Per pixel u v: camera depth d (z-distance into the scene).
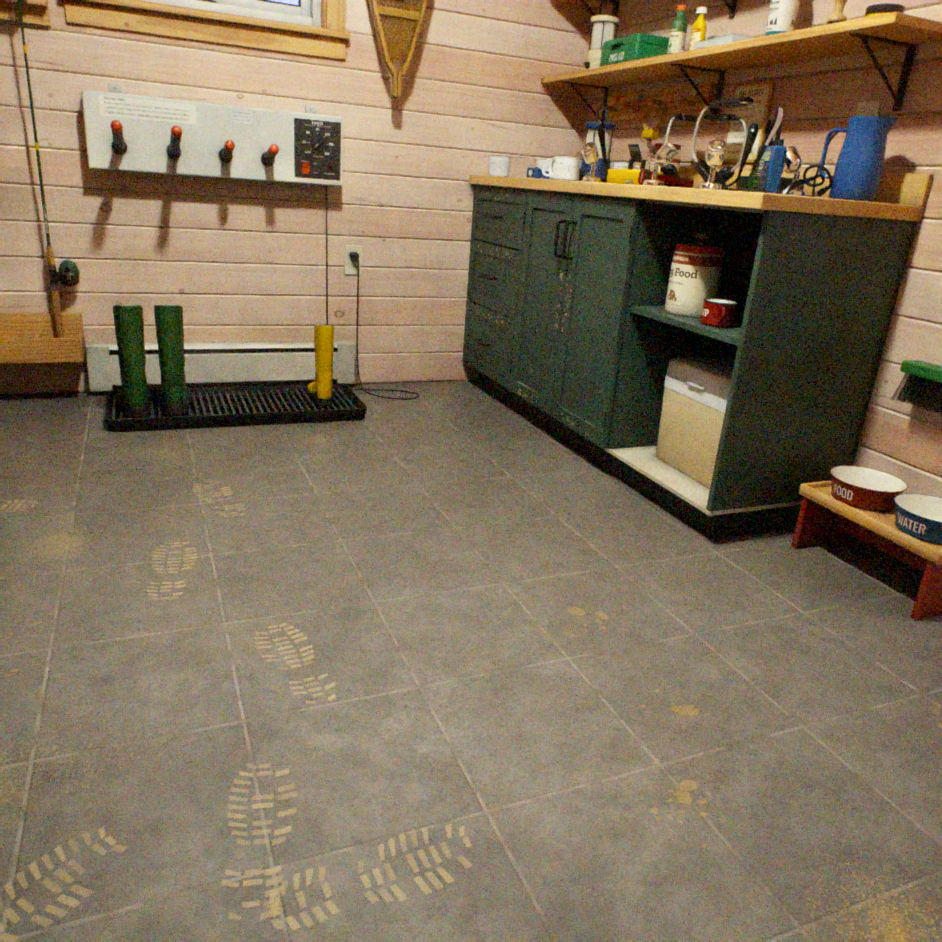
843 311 1.915
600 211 2.312
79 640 1.428
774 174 1.875
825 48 1.997
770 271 1.781
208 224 2.849
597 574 1.825
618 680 1.435
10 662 1.352
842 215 1.792
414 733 1.257
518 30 3.033
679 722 1.334
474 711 1.321
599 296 2.364
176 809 1.075
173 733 1.216
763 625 1.662
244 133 2.693
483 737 1.261
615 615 1.655
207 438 2.513
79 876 0.964
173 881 0.968
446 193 3.152
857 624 1.695
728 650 1.559
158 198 2.756
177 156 2.625
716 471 1.948
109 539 1.808
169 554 1.762
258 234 2.928
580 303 2.470
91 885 0.954
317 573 1.730
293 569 1.739
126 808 1.070
